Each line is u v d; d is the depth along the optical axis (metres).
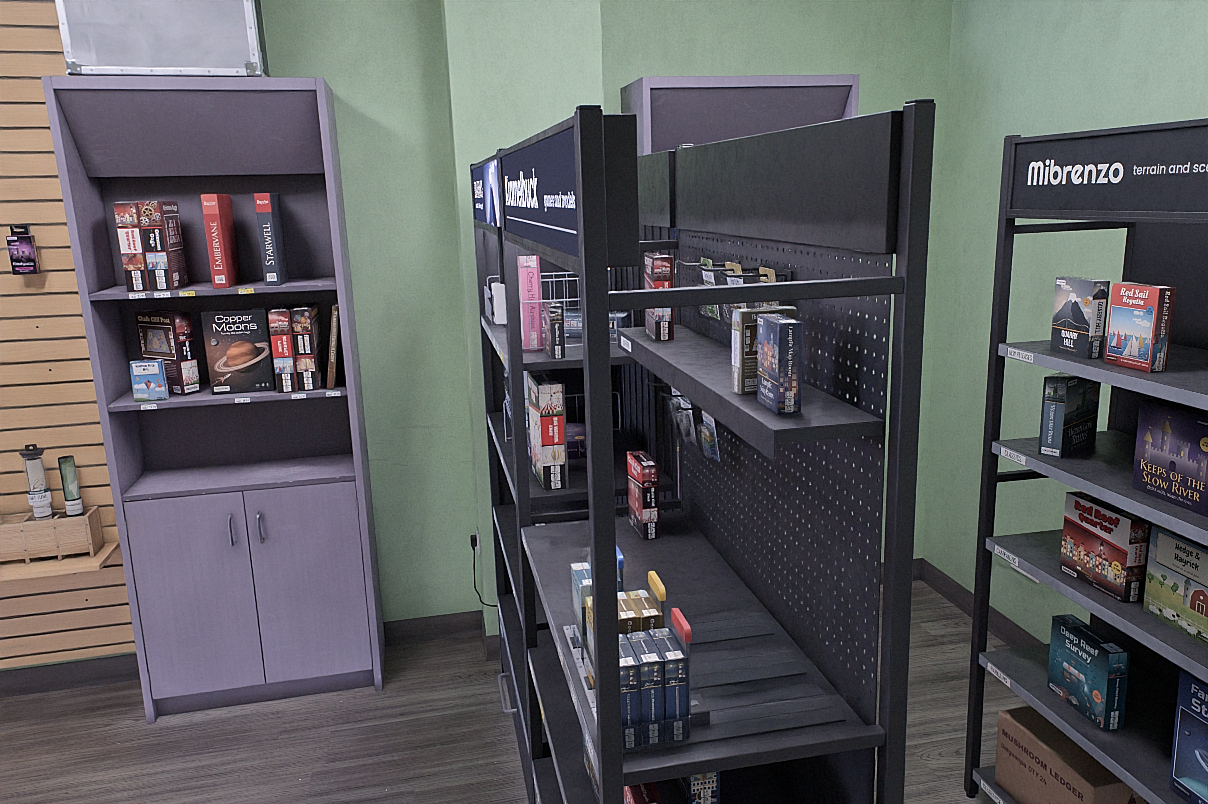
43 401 3.188
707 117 3.189
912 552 1.266
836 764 1.499
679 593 1.819
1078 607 3.129
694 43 3.403
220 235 2.896
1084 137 2.017
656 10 3.350
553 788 2.233
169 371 3.049
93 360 2.887
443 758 2.915
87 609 3.370
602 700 1.215
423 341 3.430
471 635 3.711
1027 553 2.365
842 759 1.474
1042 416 2.257
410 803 2.709
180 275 2.996
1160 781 2.007
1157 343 1.943
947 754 2.863
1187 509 1.886
